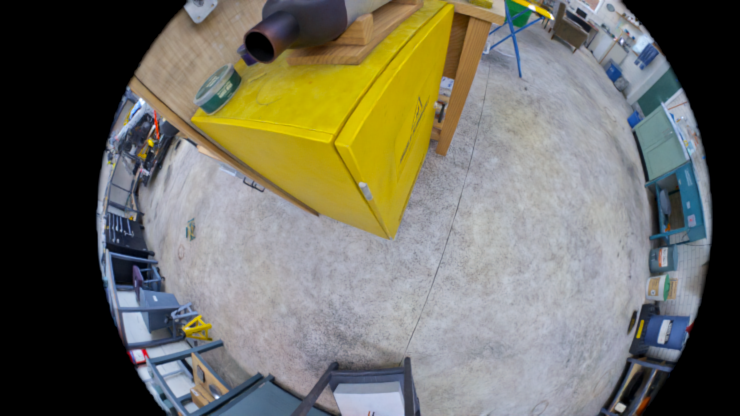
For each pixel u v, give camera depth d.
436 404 0.829
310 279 1.008
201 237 1.052
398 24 0.240
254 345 0.890
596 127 1.319
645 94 1.080
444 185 1.130
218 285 0.974
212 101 0.183
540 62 1.536
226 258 1.022
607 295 0.940
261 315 0.945
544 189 1.131
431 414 0.808
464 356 0.908
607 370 0.749
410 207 1.100
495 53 1.504
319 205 0.713
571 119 1.310
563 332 0.906
